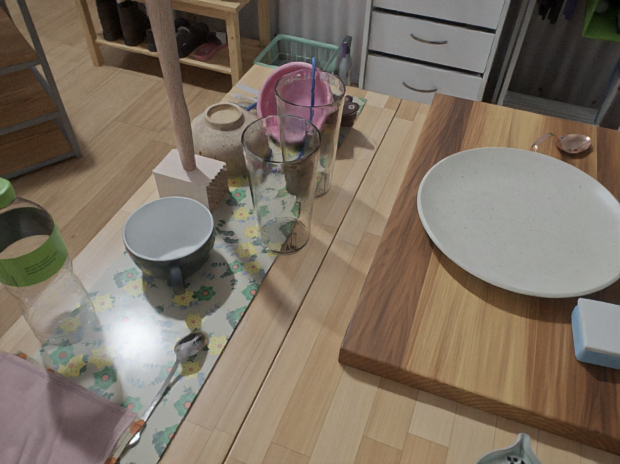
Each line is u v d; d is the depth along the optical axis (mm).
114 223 695
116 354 561
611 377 530
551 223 666
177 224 665
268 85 814
